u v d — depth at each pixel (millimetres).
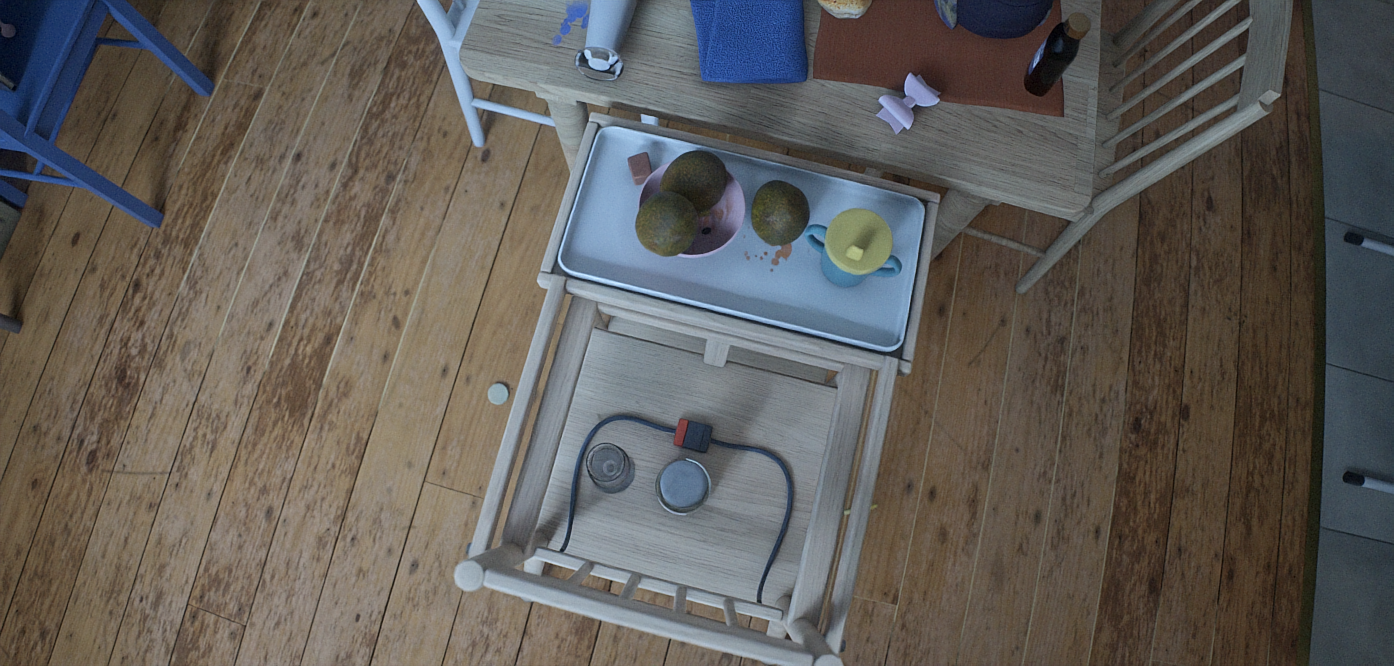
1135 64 1966
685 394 1159
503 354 1755
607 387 1162
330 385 1735
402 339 1765
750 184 1044
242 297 1793
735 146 1048
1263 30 1022
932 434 1703
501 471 925
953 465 1684
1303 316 1773
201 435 1703
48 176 1659
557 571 1628
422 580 1621
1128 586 1606
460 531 1649
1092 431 1701
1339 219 1846
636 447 1138
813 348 974
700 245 1006
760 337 981
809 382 1163
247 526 1648
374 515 1657
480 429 1709
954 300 1786
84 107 1944
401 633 1590
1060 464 1682
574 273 993
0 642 1567
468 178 1872
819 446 1137
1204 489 1661
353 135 1907
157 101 1944
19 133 1403
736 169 1050
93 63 1982
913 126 1072
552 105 1316
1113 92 1420
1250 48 1046
